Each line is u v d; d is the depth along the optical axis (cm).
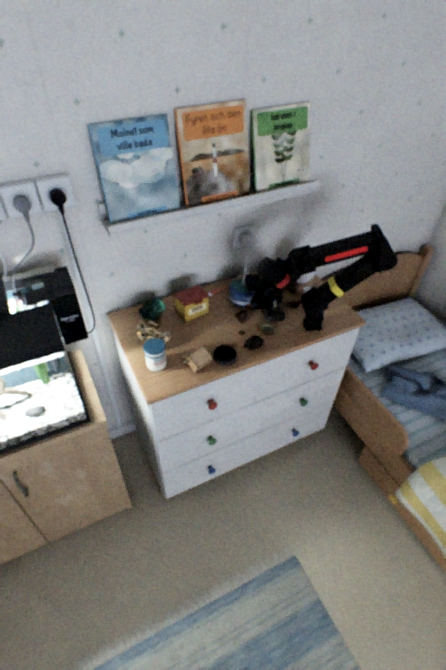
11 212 110.2
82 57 97.6
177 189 129.4
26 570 160.1
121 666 139.9
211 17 104.0
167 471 157.5
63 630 147.0
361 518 176.5
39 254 124.6
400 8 124.4
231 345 138.6
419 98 149.8
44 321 105.0
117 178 115.8
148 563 162.7
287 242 167.8
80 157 111.9
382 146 156.9
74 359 143.6
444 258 207.2
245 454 178.0
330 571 162.0
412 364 192.7
